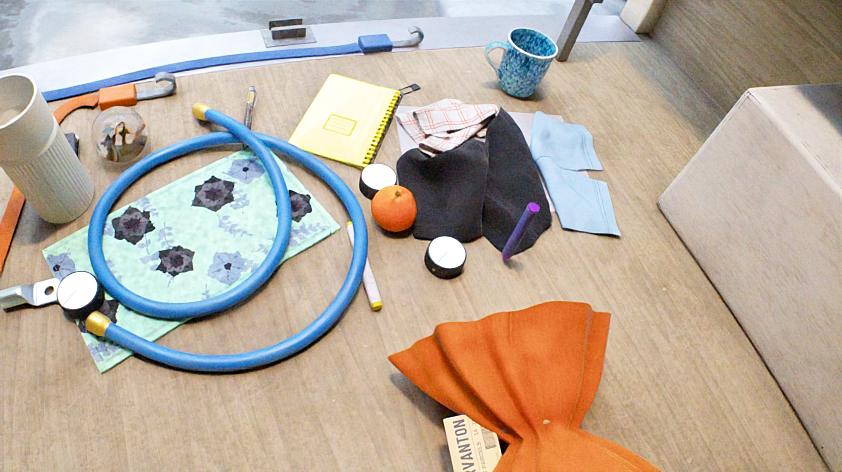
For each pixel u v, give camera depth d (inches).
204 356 19.04
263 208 24.30
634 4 43.44
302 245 23.55
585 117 34.54
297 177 26.11
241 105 28.38
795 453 22.29
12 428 15.92
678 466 20.91
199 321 20.48
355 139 28.19
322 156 27.18
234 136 25.53
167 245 21.98
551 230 27.62
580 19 35.24
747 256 25.09
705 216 27.18
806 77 32.46
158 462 16.85
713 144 25.69
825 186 20.35
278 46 32.15
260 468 17.66
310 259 23.43
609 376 23.02
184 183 24.15
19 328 18.20
